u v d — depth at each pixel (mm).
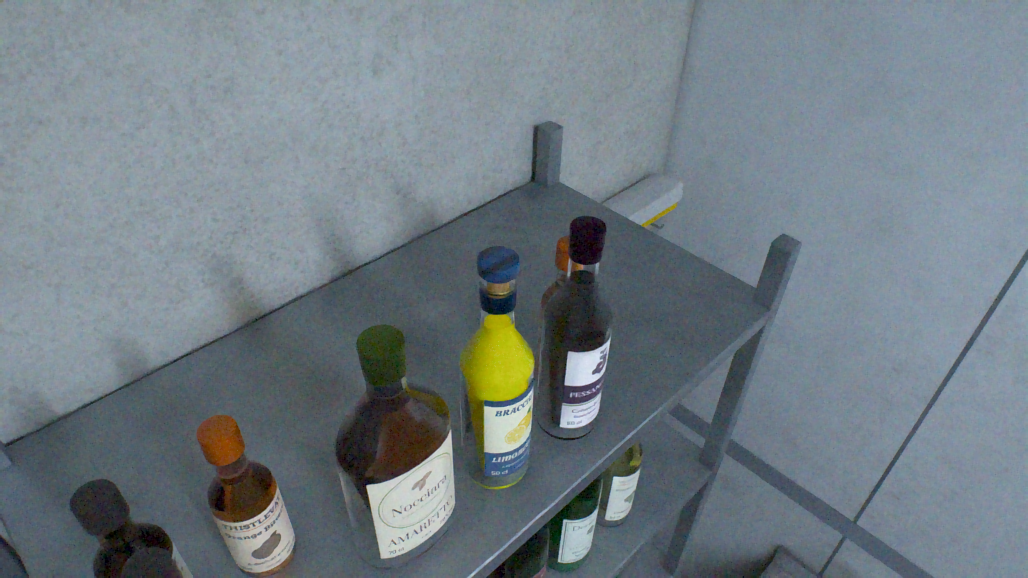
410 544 612
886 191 1169
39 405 736
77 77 611
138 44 634
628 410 785
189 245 771
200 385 787
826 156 1217
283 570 626
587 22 1074
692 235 1520
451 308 903
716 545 1974
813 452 1552
